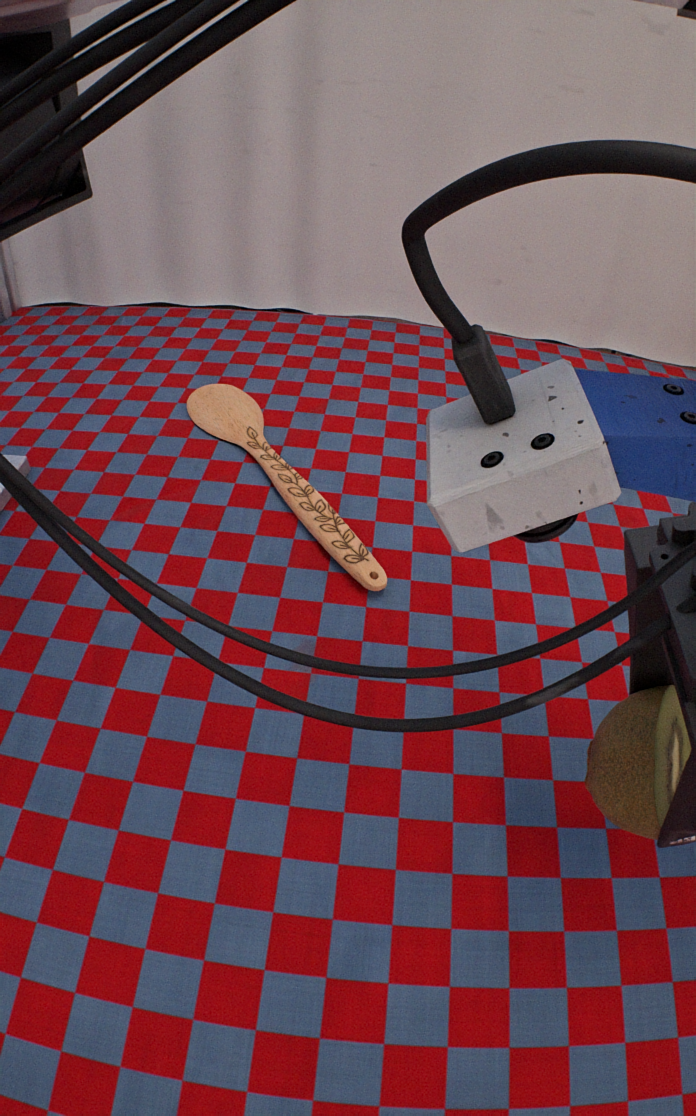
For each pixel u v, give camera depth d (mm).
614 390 124
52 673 333
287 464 464
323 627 374
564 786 310
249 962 239
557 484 115
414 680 352
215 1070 205
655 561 175
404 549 426
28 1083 187
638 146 61
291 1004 228
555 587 412
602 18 438
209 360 598
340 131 546
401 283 668
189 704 329
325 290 671
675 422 115
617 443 112
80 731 310
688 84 472
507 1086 207
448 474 123
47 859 260
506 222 604
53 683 329
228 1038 215
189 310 685
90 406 529
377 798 300
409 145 557
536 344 682
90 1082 193
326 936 251
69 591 377
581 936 254
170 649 353
